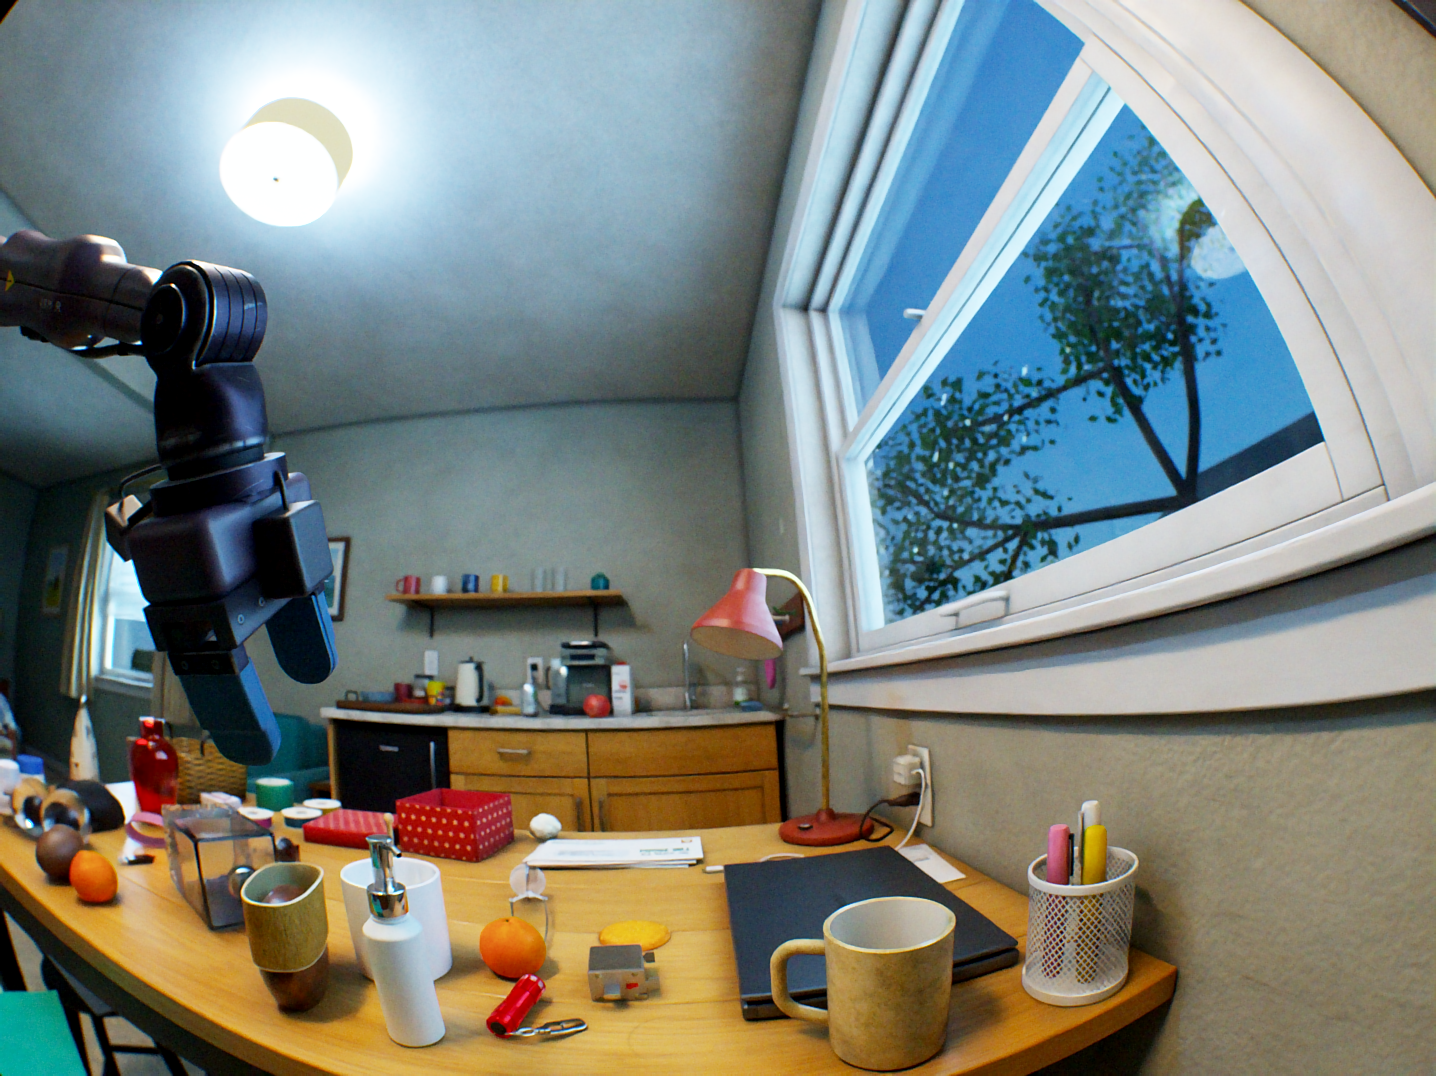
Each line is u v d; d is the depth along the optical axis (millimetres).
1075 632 361
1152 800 287
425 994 228
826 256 1287
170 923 218
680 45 921
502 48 842
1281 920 147
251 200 861
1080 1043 196
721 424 2671
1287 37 84
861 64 740
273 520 163
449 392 2366
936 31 603
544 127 1113
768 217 1543
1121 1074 215
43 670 1682
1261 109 127
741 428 2635
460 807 762
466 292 1721
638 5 796
